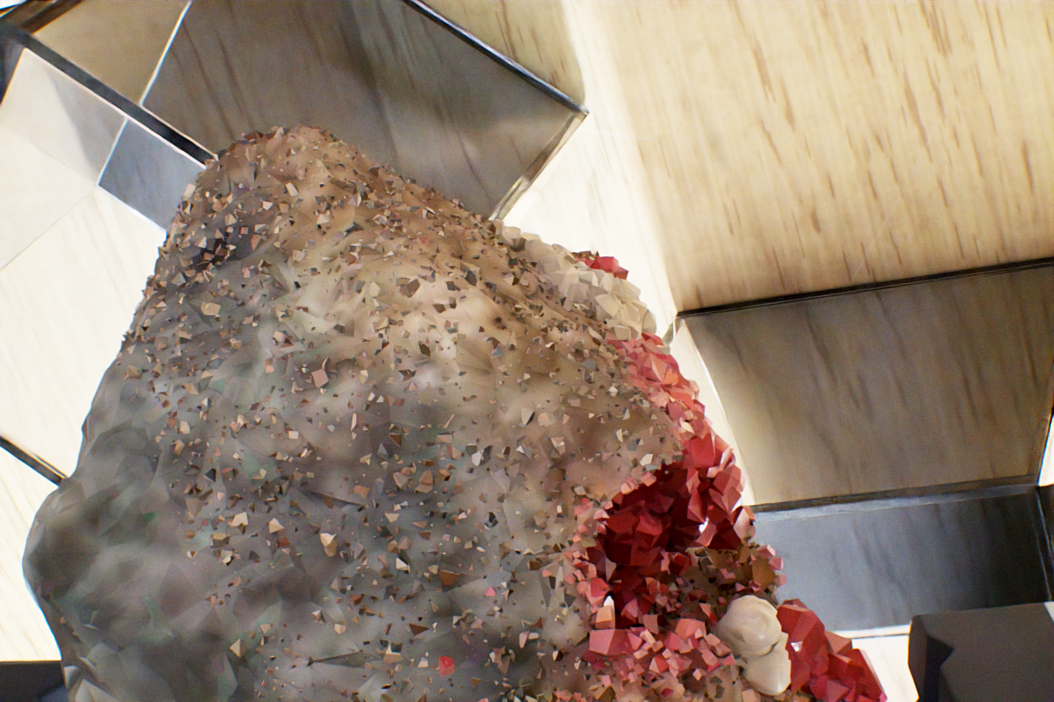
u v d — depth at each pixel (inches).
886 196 13.64
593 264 6.39
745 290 14.35
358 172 5.86
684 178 14.08
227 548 5.13
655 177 14.15
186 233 5.88
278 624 5.07
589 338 5.41
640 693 5.03
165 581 5.12
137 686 5.11
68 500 5.27
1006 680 5.30
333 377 5.25
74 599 5.17
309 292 5.44
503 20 13.93
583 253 6.65
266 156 5.91
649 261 14.49
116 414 5.42
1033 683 5.27
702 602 6.35
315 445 5.19
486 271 5.61
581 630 5.04
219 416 5.28
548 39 13.89
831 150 13.61
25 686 5.52
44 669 5.61
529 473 5.15
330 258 5.45
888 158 13.50
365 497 5.14
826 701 5.40
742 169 13.90
